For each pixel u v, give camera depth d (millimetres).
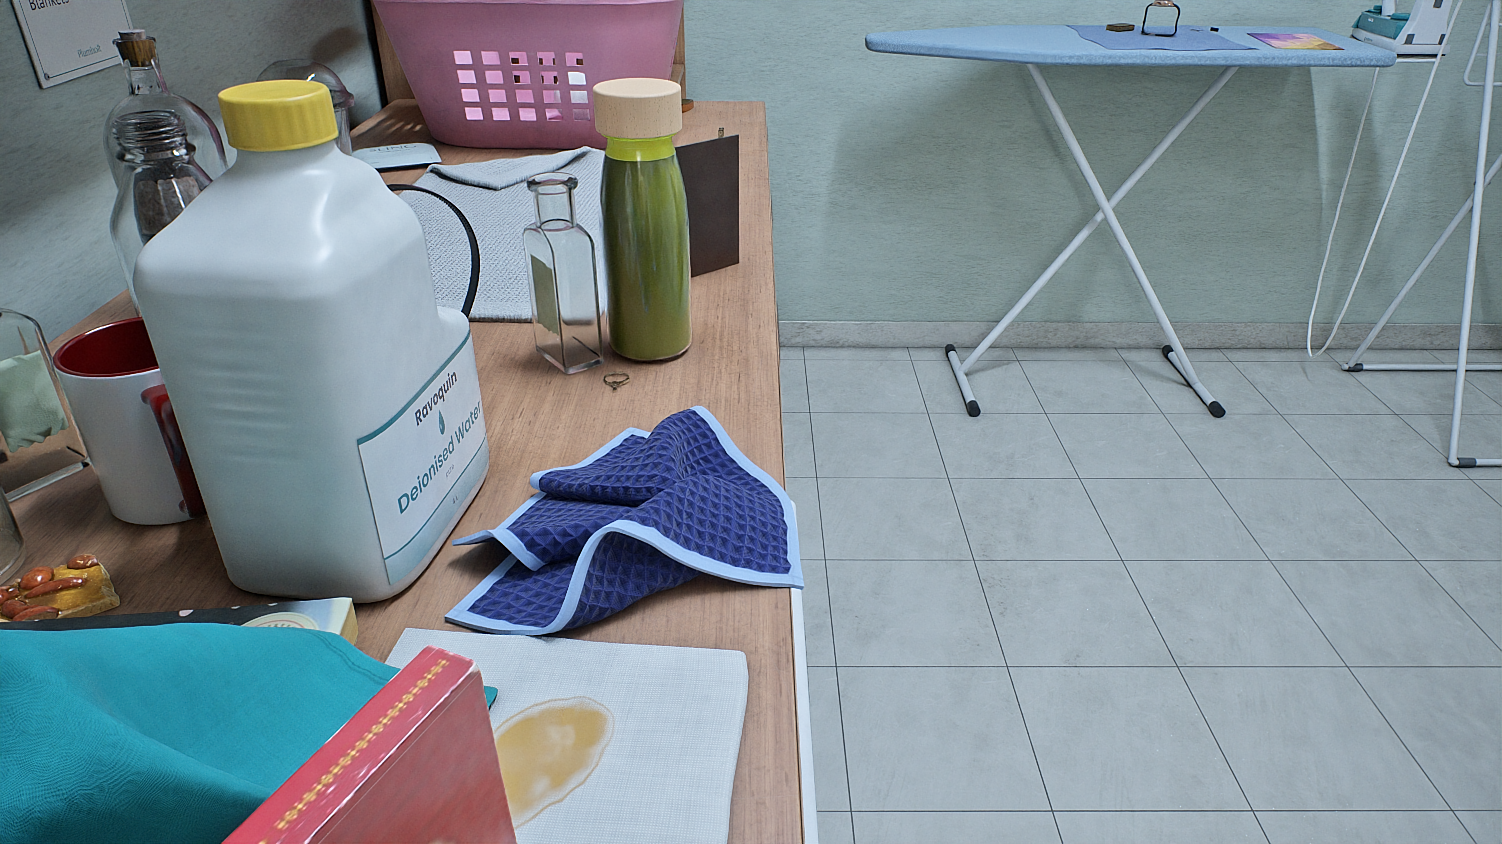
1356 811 1477
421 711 251
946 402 2563
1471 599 1900
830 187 2617
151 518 562
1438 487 2236
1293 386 2655
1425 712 1649
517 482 607
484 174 1137
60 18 821
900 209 2649
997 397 2588
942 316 2805
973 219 2664
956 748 1574
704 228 887
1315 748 1580
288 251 423
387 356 468
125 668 343
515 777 404
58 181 825
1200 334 2831
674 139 1327
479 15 1166
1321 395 2612
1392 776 1533
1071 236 2690
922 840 1427
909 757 1558
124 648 348
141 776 306
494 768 285
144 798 308
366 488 473
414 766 250
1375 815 1471
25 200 787
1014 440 2400
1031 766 1545
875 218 2661
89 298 864
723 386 718
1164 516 2130
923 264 2727
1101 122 2538
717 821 388
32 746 290
